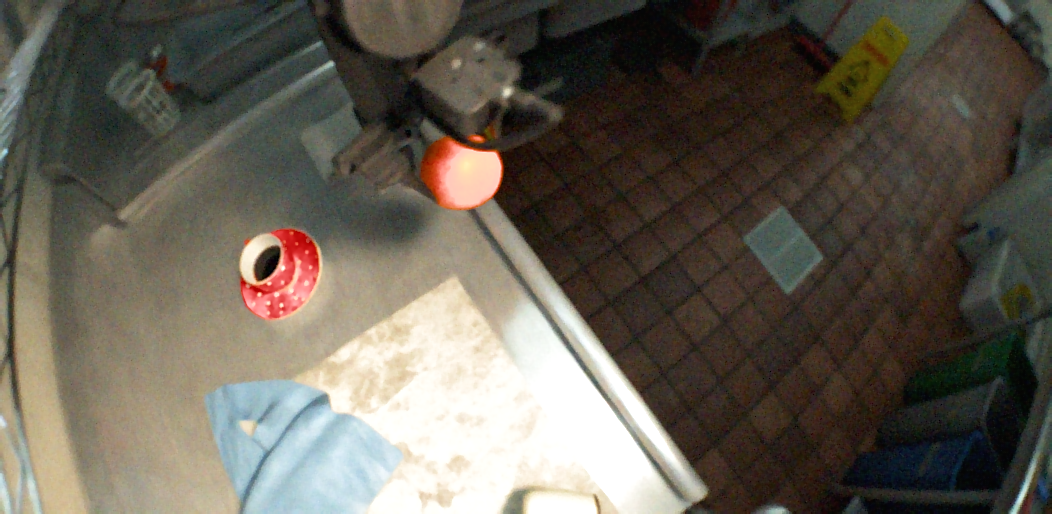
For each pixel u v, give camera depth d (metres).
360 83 0.475
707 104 1.905
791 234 1.662
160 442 0.479
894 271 1.613
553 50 1.572
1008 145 2.115
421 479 0.521
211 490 0.489
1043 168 1.090
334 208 0.667
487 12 0.933
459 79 0.220
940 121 2.068
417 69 0.254
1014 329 0.915
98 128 0.618
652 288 1.553
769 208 1.700
